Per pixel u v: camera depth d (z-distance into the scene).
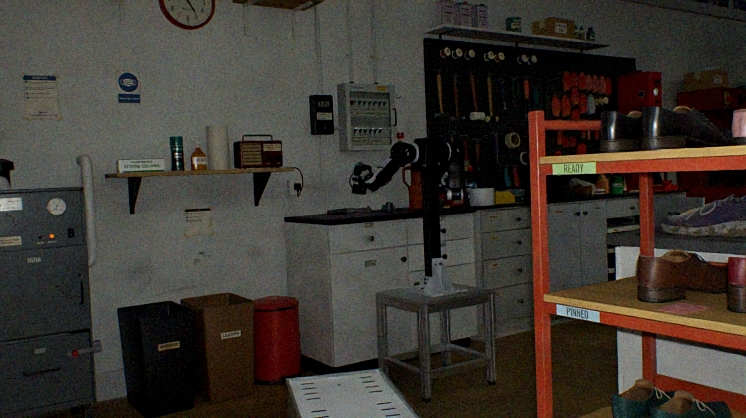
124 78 3.373
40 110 3.164
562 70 5.160
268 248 3.838
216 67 3.644
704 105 5.812
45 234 2.824
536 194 1.473
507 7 4.860
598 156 1.338
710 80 5.789
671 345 1.772
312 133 3.954
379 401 2.274
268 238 3.837
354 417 2.134
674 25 6.027
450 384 3.406
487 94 4.726
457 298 3.224
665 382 1.692
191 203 3.581
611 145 1.410
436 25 4.494
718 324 1.157
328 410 2.207
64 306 2.857
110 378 3.356
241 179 3.738
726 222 1.708
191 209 3.580
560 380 3.396
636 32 5.718
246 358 3.341
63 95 3.220
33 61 3.144
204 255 3.627
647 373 1.722
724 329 1.149
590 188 4.687
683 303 1.315
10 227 2.751
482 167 4.713
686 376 1.743
